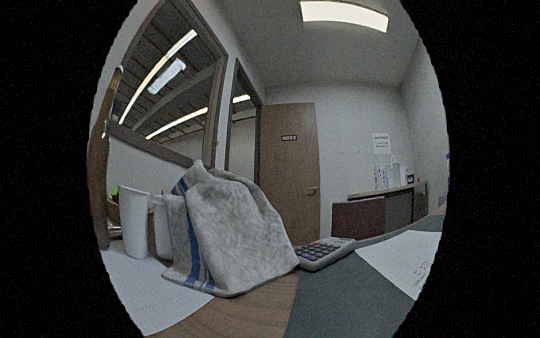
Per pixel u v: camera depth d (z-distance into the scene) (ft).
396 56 3.920
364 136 6.378
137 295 0.196
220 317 0.329
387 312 0.176
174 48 7.411
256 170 7.316
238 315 0.360
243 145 19.359
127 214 0.417
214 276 0.515
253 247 0.797
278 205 6.704
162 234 0.598
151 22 5.211
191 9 2.338
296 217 6.456
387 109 6.017
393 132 5.751
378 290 0.319
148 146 1.805
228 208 0.844
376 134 6.141
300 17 4.255
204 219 0.685
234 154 19.571
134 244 0.421
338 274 0.593
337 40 4.864
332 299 0.402
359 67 5.879
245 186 1.033
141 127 15.268
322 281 0.565
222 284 0.496
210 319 0.304
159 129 19.310
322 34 4.800
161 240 0.586
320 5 3.402
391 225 5.120
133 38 0.969
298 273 0.710
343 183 6.438
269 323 0.332
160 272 0.445
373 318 0.199
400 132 5.554
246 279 0.601
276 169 6.986
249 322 0.331
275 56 6.306
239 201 0.923
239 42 5.225
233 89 4.808
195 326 0.246
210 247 0.599
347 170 6.462
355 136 6.546
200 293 0.431
